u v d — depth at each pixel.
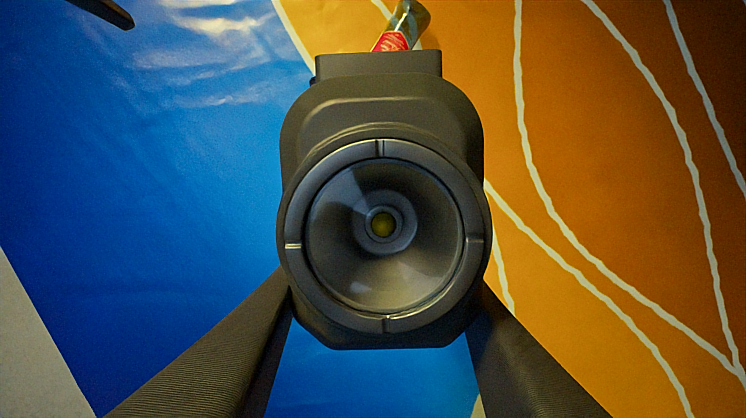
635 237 0.479
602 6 0.455
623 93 0.464
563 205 0.473
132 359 0.473
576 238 0.477
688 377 0.496
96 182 0.456
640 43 0.460
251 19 0.446
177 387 0.054
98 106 0.449
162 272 0.466
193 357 0.059
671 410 0.499
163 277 0.467
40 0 0.437
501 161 0.467
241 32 0.446
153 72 0.447
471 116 0.075
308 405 0.485
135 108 0.450
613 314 0.486
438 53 0.080
